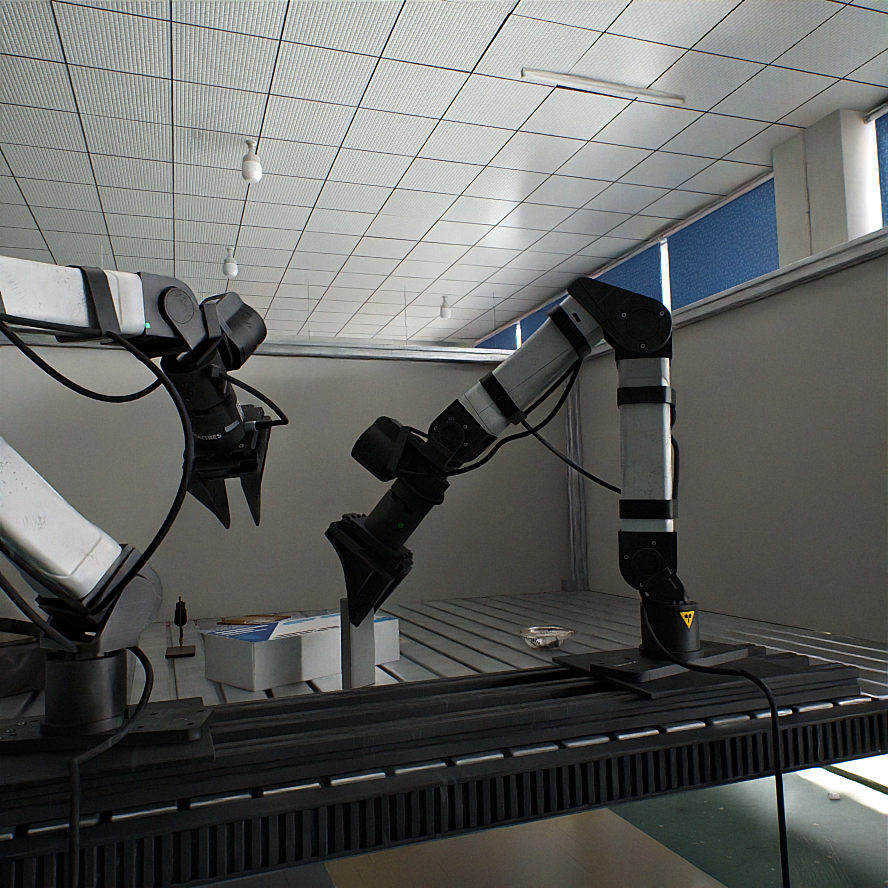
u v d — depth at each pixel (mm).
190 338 719
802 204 5762
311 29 4359
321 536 1697
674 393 880
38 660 978
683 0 4214
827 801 2389
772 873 1945
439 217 7233
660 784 692
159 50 4515
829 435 1211
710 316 1463
